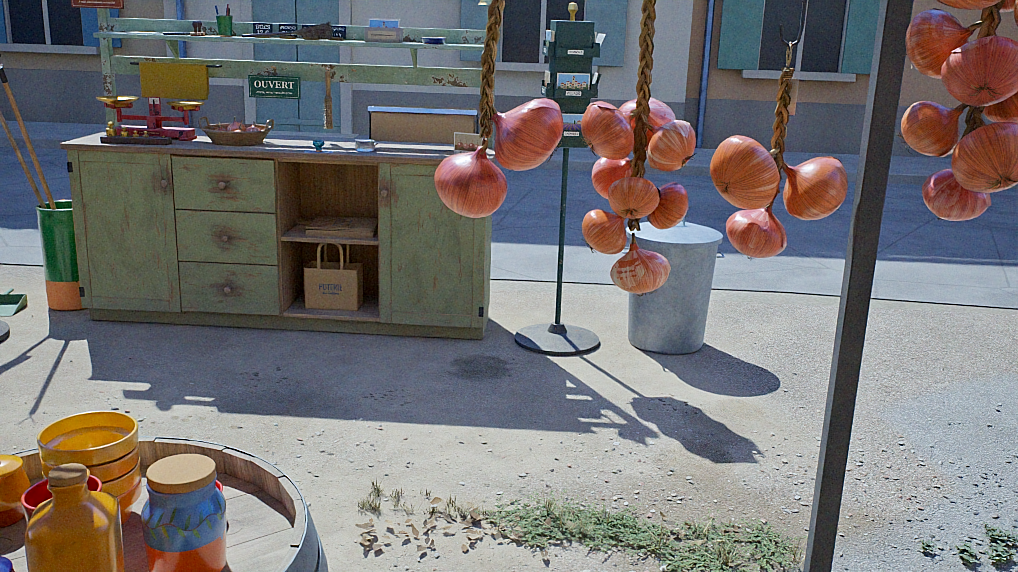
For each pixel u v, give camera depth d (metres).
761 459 3.495
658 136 1.485
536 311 5.130
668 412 3.881
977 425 3.857
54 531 0.995
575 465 3.402
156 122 4.693
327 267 4.794
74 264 4.822
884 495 3.258
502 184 1.582
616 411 3.875
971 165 1.121
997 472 3.459
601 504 3.089
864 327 1.611
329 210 4.860
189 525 1.162
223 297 4.612
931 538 2.999
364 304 4.813
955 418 3.919
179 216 4.513
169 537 1.159
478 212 1.570
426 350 4.492
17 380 3.990
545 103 1.518
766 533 2.962
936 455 3.579
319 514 3.019
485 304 4.659
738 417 3.855
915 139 1.196
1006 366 4.530
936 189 1.214
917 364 4.518
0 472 1.289
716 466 3.427
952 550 2.935
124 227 4.552
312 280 4.674
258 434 3.565
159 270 4.601
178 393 3.912
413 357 4.398
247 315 4.695
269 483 1.408
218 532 1.199
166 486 1.152
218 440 3.504
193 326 4.718
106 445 1.257
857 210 1.565
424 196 4.415
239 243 4.531
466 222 4.436
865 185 1.545
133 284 4.630
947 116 1.188
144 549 1.270
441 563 2.775
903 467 3.468
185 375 4.099
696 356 4.536
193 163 4.437
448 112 4.530
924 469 3.460
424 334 4.662
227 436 3.538
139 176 4.478
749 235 1.559
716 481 3.315
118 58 4.732
